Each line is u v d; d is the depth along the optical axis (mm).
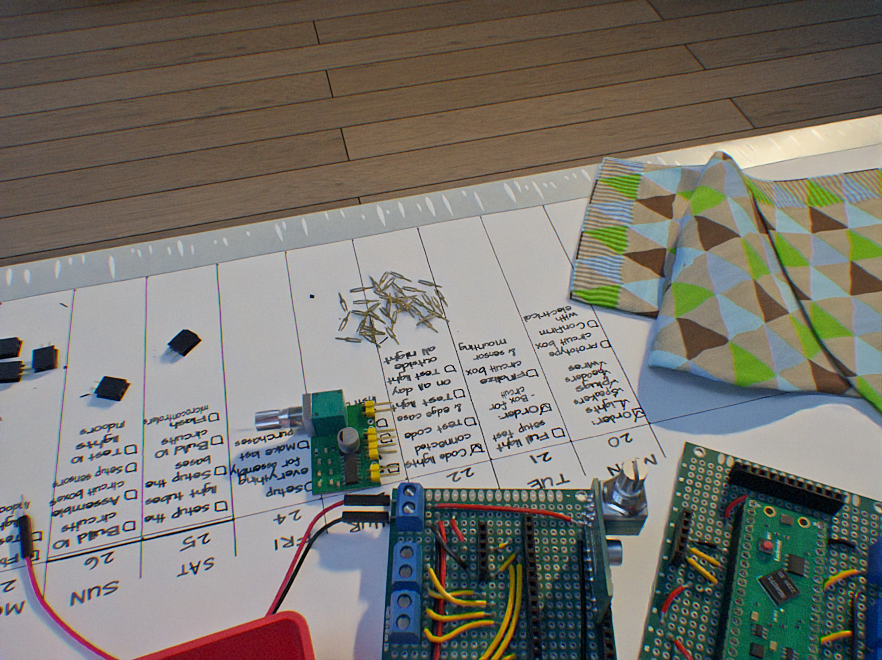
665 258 274
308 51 1759
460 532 204
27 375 247
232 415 236
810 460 223
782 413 233
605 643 180
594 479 185
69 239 1364
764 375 232
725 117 1570
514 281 271
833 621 190
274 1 1913
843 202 291
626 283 266
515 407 236
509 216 293
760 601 182
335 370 247
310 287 270
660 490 217
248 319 261
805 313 252
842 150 316
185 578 203
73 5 1915
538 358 248
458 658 186
